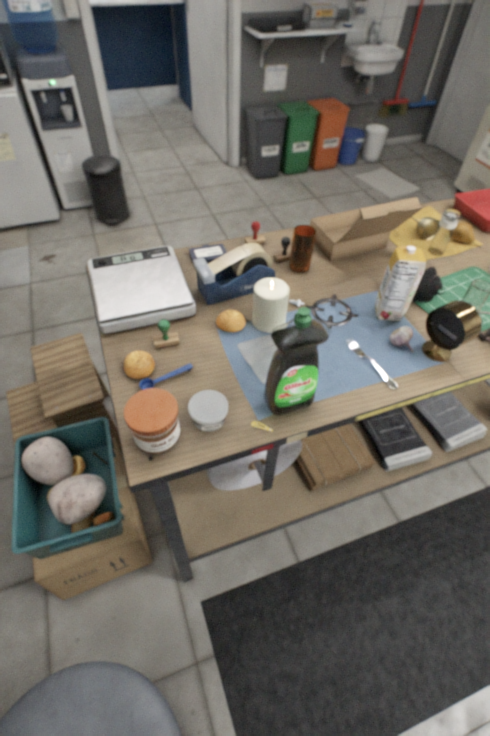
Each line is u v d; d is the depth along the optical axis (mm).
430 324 1005
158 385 944
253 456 1166
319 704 1274
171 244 2898
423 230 1332
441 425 1633
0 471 1756
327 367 990
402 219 1185
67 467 1376
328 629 1405
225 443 850
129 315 1023
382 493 1732
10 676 1305
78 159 2922
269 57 3191
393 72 3610
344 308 1132
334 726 1242
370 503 1702
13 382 2070
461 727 1250
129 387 938
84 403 1489
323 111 3330
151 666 1330
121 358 995
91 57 2807
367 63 3191
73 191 3067
